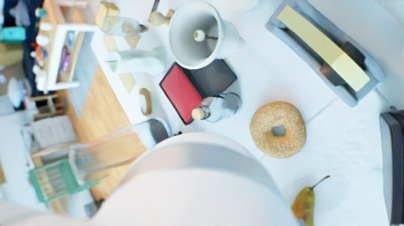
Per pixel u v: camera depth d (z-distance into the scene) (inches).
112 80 22.42
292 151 10.97
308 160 11.44
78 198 111.86
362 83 7.37
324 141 10.70
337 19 9.07
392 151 6.33
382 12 7.70
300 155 11.69
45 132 102.44
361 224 9.93
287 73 11.28
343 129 9.96
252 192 2.08
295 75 11.03
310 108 10.88
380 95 8.55
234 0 11.24
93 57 82.89
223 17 12.92
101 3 18.57
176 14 8.87
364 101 9.08
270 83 12.01
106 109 83.83
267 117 11.46
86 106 96.72
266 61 11.88
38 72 78.06
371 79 8.07
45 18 69.96
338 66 7.33
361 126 9.37
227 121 14.37
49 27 64.16
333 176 10.66
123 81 20.91
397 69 7.85
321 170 11.05
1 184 87.06
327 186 10.96
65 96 113.54
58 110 130.11
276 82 11.78
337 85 8.18
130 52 14.03
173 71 15.74
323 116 10.51
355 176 9.90
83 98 96.91
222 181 2.13
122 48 20.17
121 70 13.87
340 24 9.04
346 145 9.99
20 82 104.78
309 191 10.92
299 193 11.40
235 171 2.42
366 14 8.18
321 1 9.31
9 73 111.61
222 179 2.16
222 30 7.70
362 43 8.61
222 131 14.79
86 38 84.47
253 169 2.72
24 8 92.44
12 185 91.38
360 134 9.46
